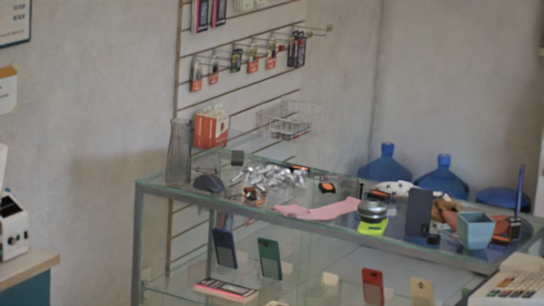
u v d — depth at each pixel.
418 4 6.735
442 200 4.411
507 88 6.615
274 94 5.959
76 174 4.818
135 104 5.060
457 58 6.702
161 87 5.192
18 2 4.338
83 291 4.995
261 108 5.875
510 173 6.703
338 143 6.675
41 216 4.684
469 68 6.684
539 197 6.229
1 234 3.887
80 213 4.885
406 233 4.142
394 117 6.929
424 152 6.894
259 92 5.836
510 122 6.645
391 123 6.944
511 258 3.784
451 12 6.664
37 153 4.596
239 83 5.671
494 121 6.683
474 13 6.610
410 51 6.810
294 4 5.959
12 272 3.857
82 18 4.670
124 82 4.969
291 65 5.985
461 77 6.714
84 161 4.845
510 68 6.585
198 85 5.349
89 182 4.897
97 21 4.750
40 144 4.601
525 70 6.552
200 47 5.347
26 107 4.496
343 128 6.692
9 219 3.903
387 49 6.865
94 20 4.733
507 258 3.783
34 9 4.432
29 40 4.426
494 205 6.420
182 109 5.345
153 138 5.212
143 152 5.170
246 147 5.830
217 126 5.333
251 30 5.673
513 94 6.607
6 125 4.422
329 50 6.391
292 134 5.838
